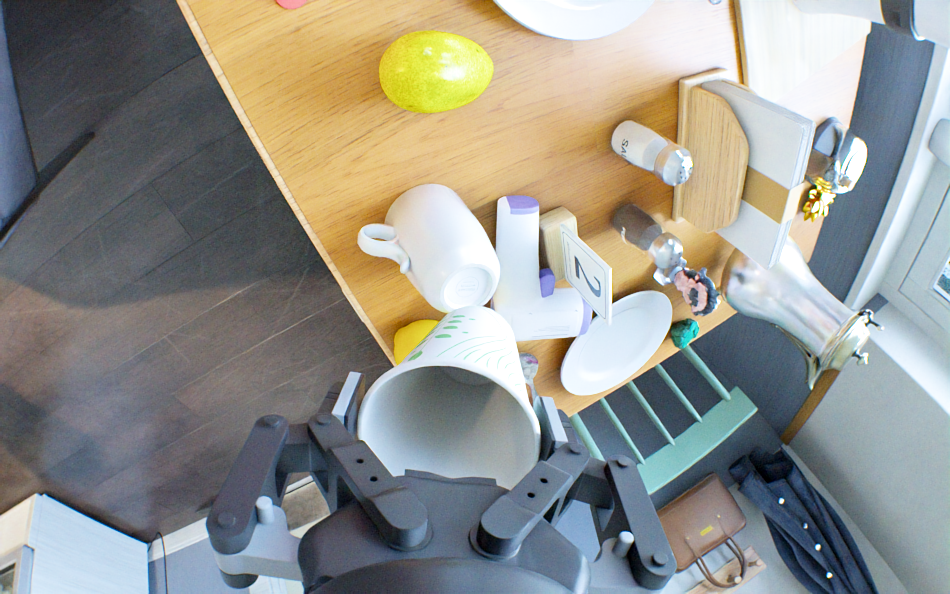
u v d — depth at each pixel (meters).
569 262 0.411
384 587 0.073
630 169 0.419
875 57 0.525
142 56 0.649
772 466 1.183
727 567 1.110
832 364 0.443
